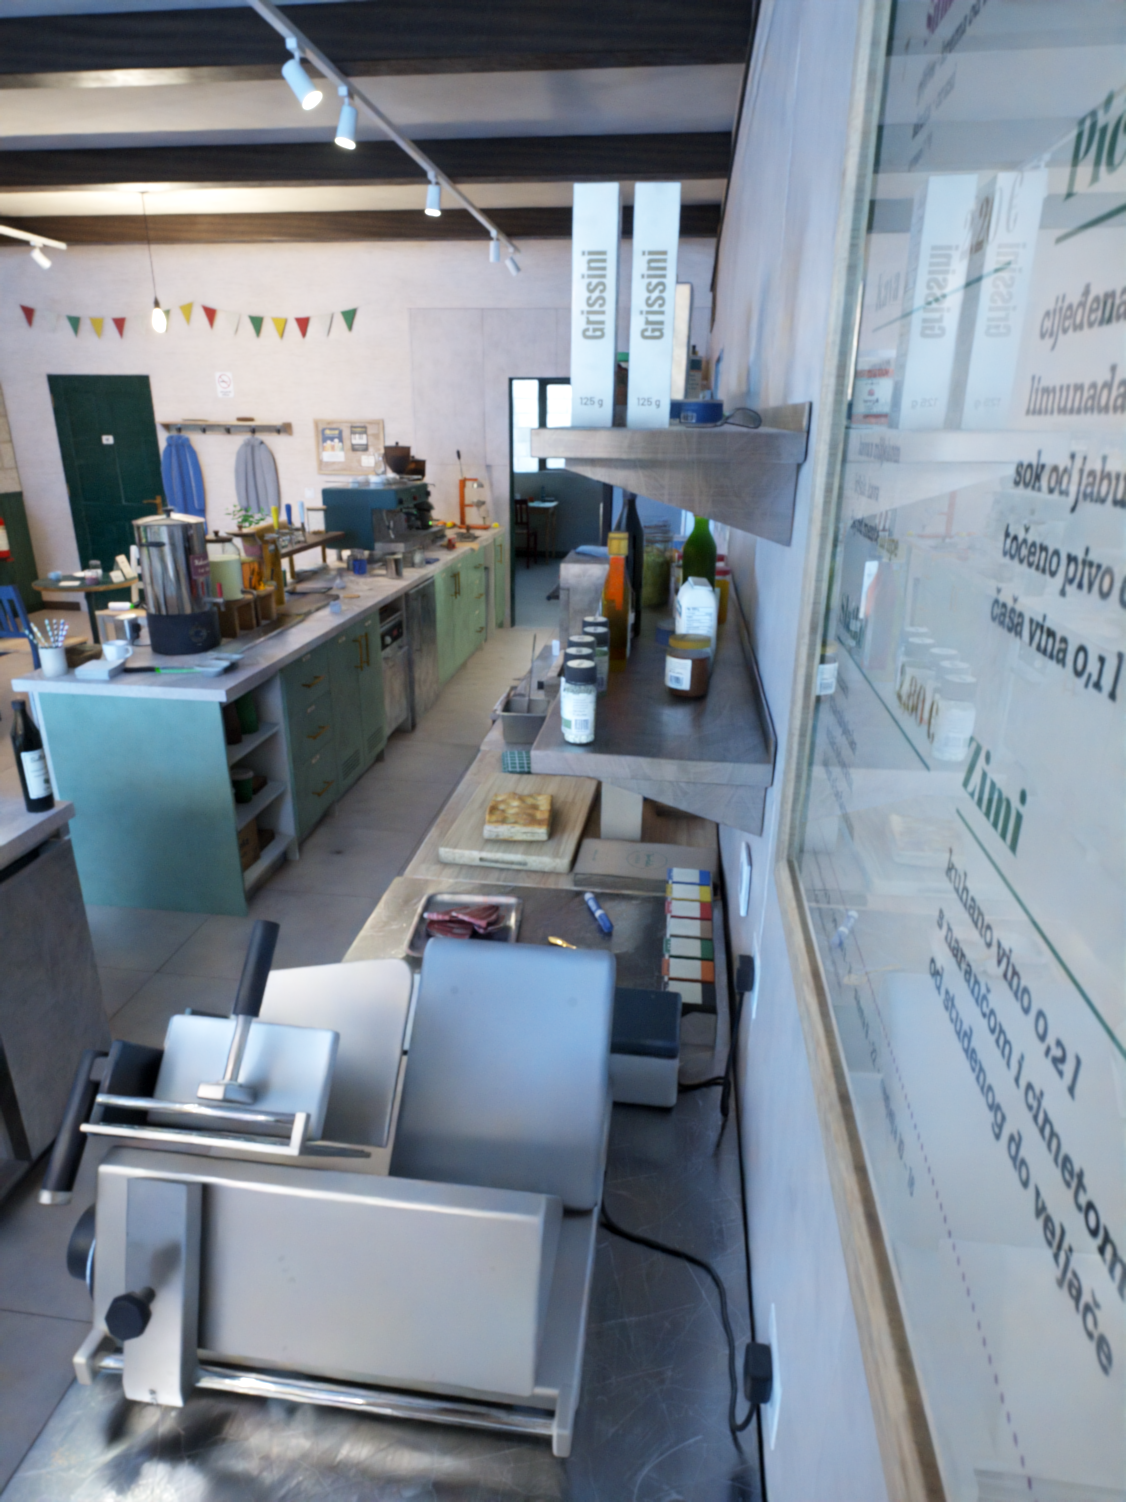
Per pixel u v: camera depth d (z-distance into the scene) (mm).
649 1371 939
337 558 5837
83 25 3164
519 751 2622
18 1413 1718
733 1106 1302
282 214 6207
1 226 6478
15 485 8215
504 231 6063
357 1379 887
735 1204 1140
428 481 7776
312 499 7963
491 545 7482
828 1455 584
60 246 6489
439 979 1147
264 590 4033
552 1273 952
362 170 4627
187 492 8002
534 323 7226
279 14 2710
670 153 4424
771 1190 924
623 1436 879
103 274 7531
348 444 7743
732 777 1105
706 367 7172
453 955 1158
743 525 1061
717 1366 945
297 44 2841
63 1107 2262
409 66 3135
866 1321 405
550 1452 864
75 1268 932
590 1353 956
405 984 1151
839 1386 564
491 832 2027
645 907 1829
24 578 8392
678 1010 1322
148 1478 840
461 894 1840
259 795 3603
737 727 1220
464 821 2125
